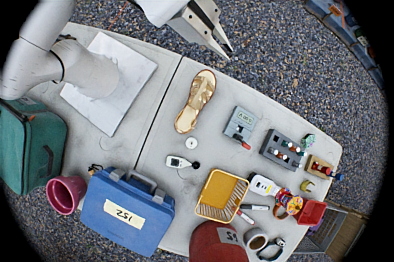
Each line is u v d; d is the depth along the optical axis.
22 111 0.337
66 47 0.263
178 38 1.257
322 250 0.783
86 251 1.270
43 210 1.223
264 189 0.497
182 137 0.536
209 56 1.268
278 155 0.510
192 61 0.530
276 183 0.560
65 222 1.244
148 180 0.478
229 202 0.552
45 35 0.170
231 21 1.273
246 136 0.517
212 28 0.239
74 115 0.513
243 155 0.549
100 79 0.413
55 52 0.249
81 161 0.520
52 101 0.505
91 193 0.400
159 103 0.530
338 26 1.212
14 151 0.292
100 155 0.523
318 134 0.565
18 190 0.294
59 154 0.473
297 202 0.430
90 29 0.503
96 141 0.521
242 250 0.397
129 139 0.527
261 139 0.551
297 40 1.311
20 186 0.295
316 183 0.573
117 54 0.499
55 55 0.242
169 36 1.249
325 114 1.353
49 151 0.388
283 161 0.521
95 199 0.401
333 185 1.389
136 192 0.435
